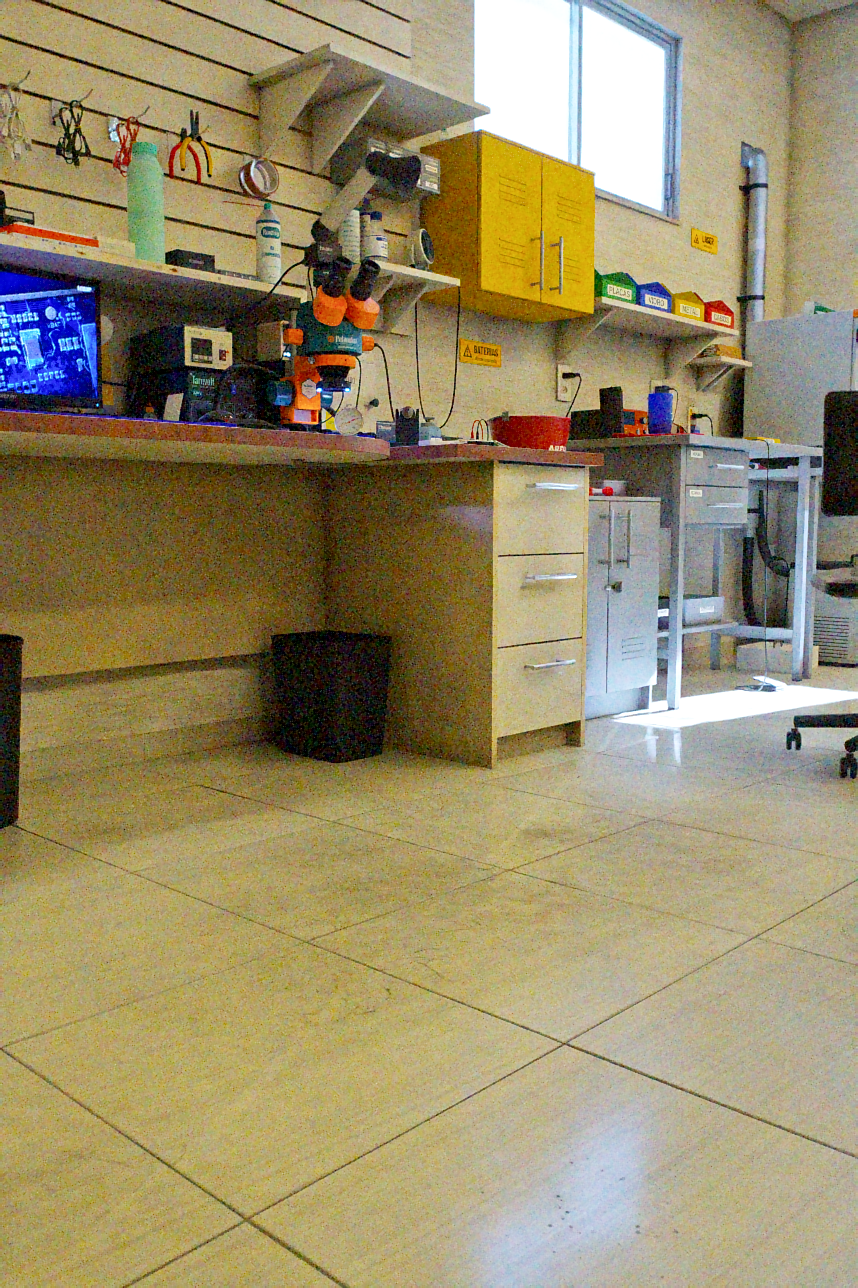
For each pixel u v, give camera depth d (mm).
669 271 4314
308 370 2493
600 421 3753
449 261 3257
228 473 2806
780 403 4446
